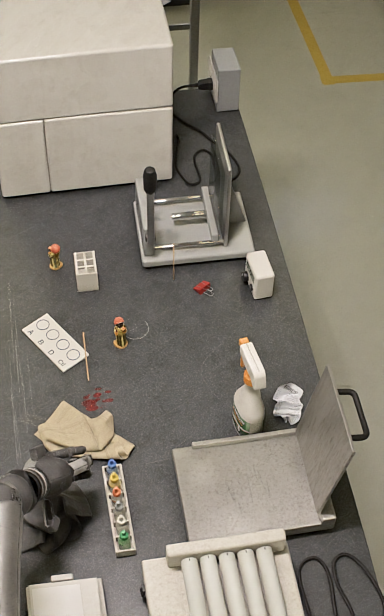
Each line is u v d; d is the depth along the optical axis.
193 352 2.183
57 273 2.313
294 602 1.766
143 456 2.020
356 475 3.034
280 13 4.515
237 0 4.573
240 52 4.316
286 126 4.015
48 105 2.249
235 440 2.007
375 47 4.375
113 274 2.315
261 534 1.795
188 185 2.501
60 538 1.875
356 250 3.605
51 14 2.245
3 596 1.415
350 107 4.103
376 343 3.348
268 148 3.929
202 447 2.006
